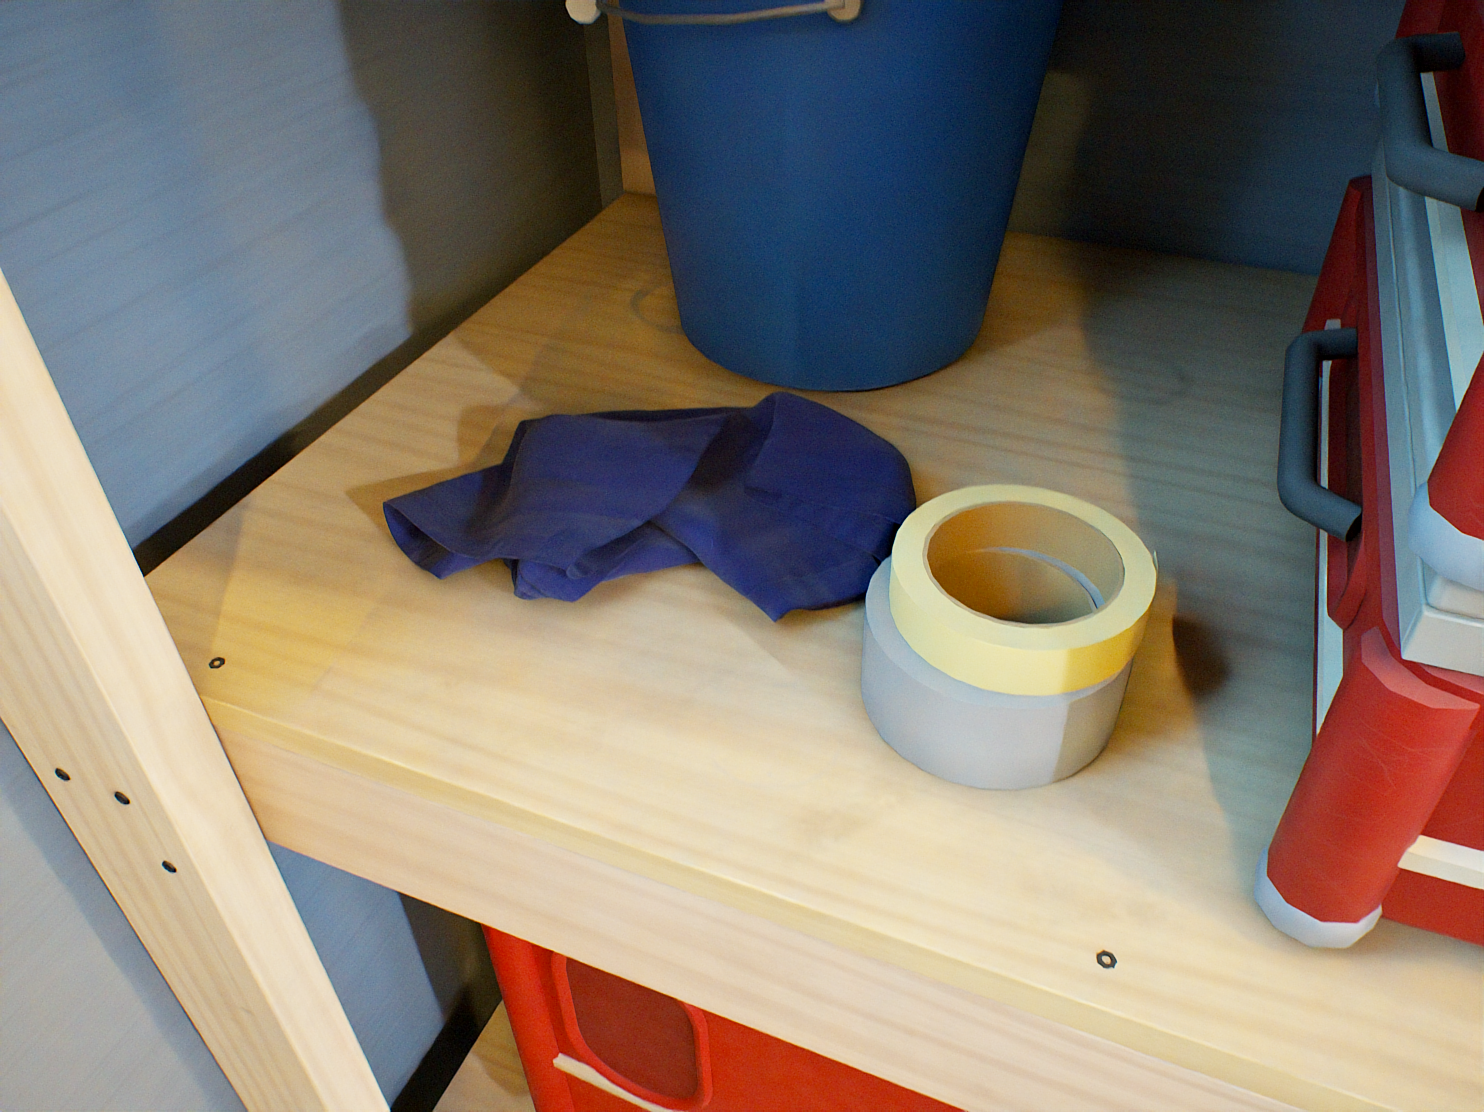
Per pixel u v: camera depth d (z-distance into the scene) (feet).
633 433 1.966
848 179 1.962
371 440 2.196
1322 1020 1.271
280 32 2.111
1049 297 2.598
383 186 2.463
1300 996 1.293
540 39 2.871
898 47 1.807
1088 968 1.324
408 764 1.576
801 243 2.059
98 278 1.881
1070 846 1.454
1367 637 1.131
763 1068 2.446
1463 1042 1.249
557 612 1.810
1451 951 1.333
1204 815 1.488
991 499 1.625
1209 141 2.615
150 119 1.902
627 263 2.770
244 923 1.889
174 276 2.019
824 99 1.865
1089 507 1.606
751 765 1.565
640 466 1.931
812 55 1.817
